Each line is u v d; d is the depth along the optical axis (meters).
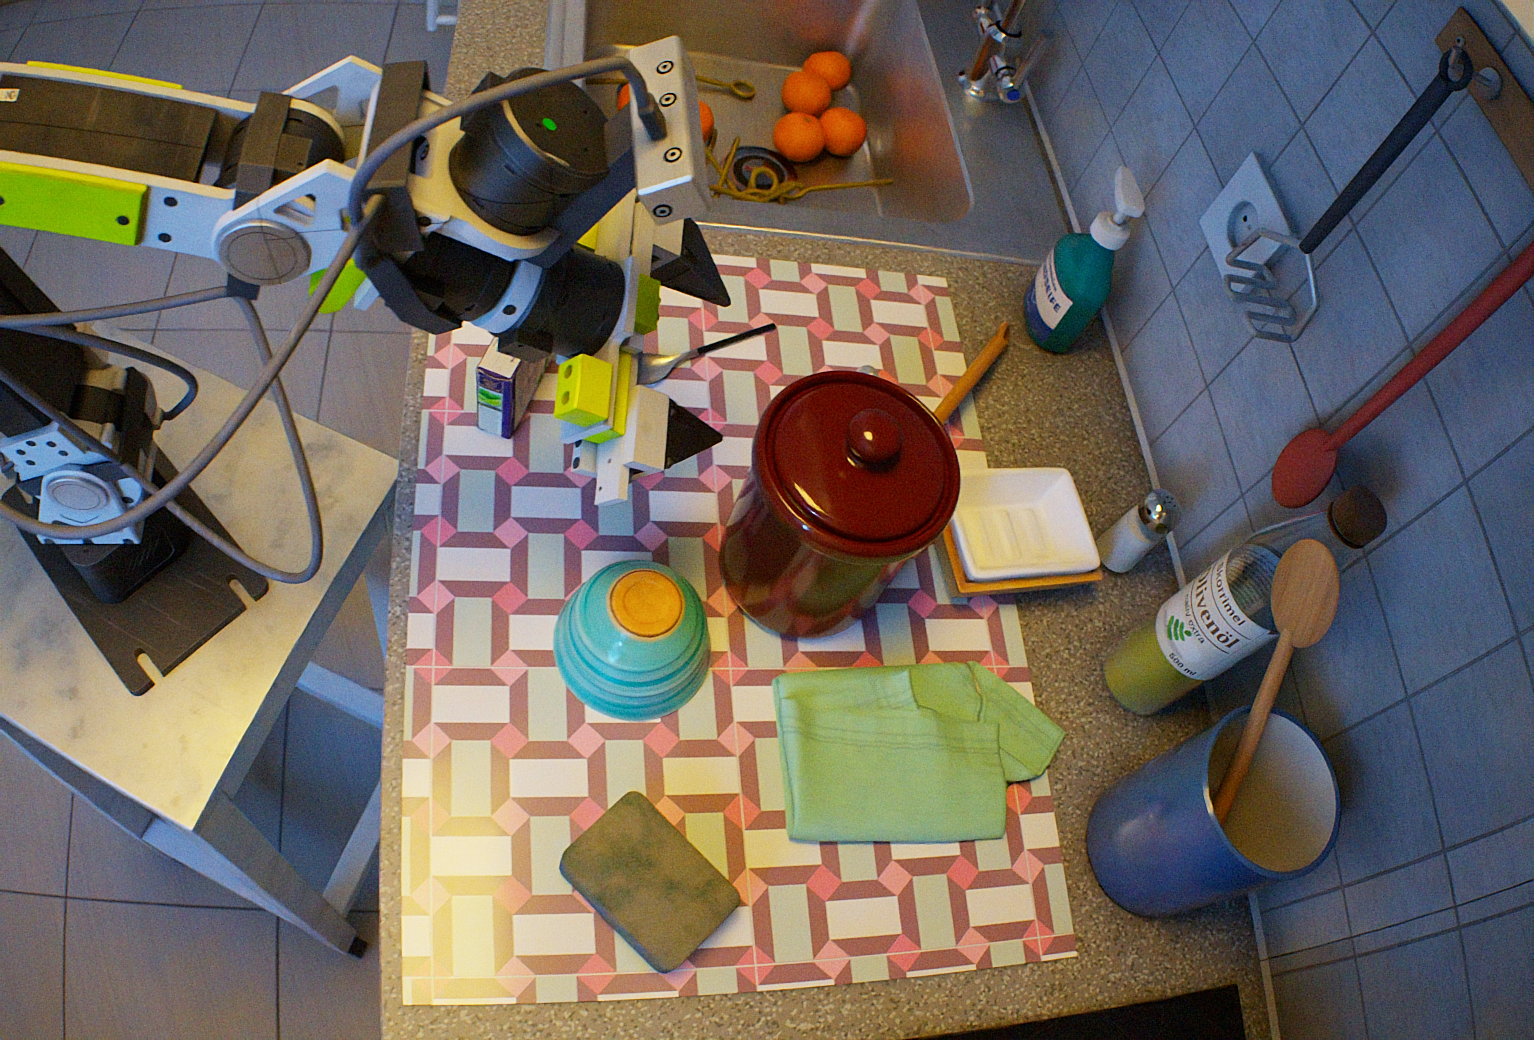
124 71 1.970
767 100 1.246
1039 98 1.083
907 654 0.760
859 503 0.618
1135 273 0.919
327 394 1.752
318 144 0.438
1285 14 0.692
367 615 1.604
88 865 1.327
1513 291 0.488
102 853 1.340
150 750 0.657
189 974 1.306
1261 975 0.717
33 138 0.365
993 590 0.762
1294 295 0.714
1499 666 0.533
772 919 0.655
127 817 1.130
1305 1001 0.672
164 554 0.693
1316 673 0.693
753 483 0.653
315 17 2.159
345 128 0.459
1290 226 0.705
